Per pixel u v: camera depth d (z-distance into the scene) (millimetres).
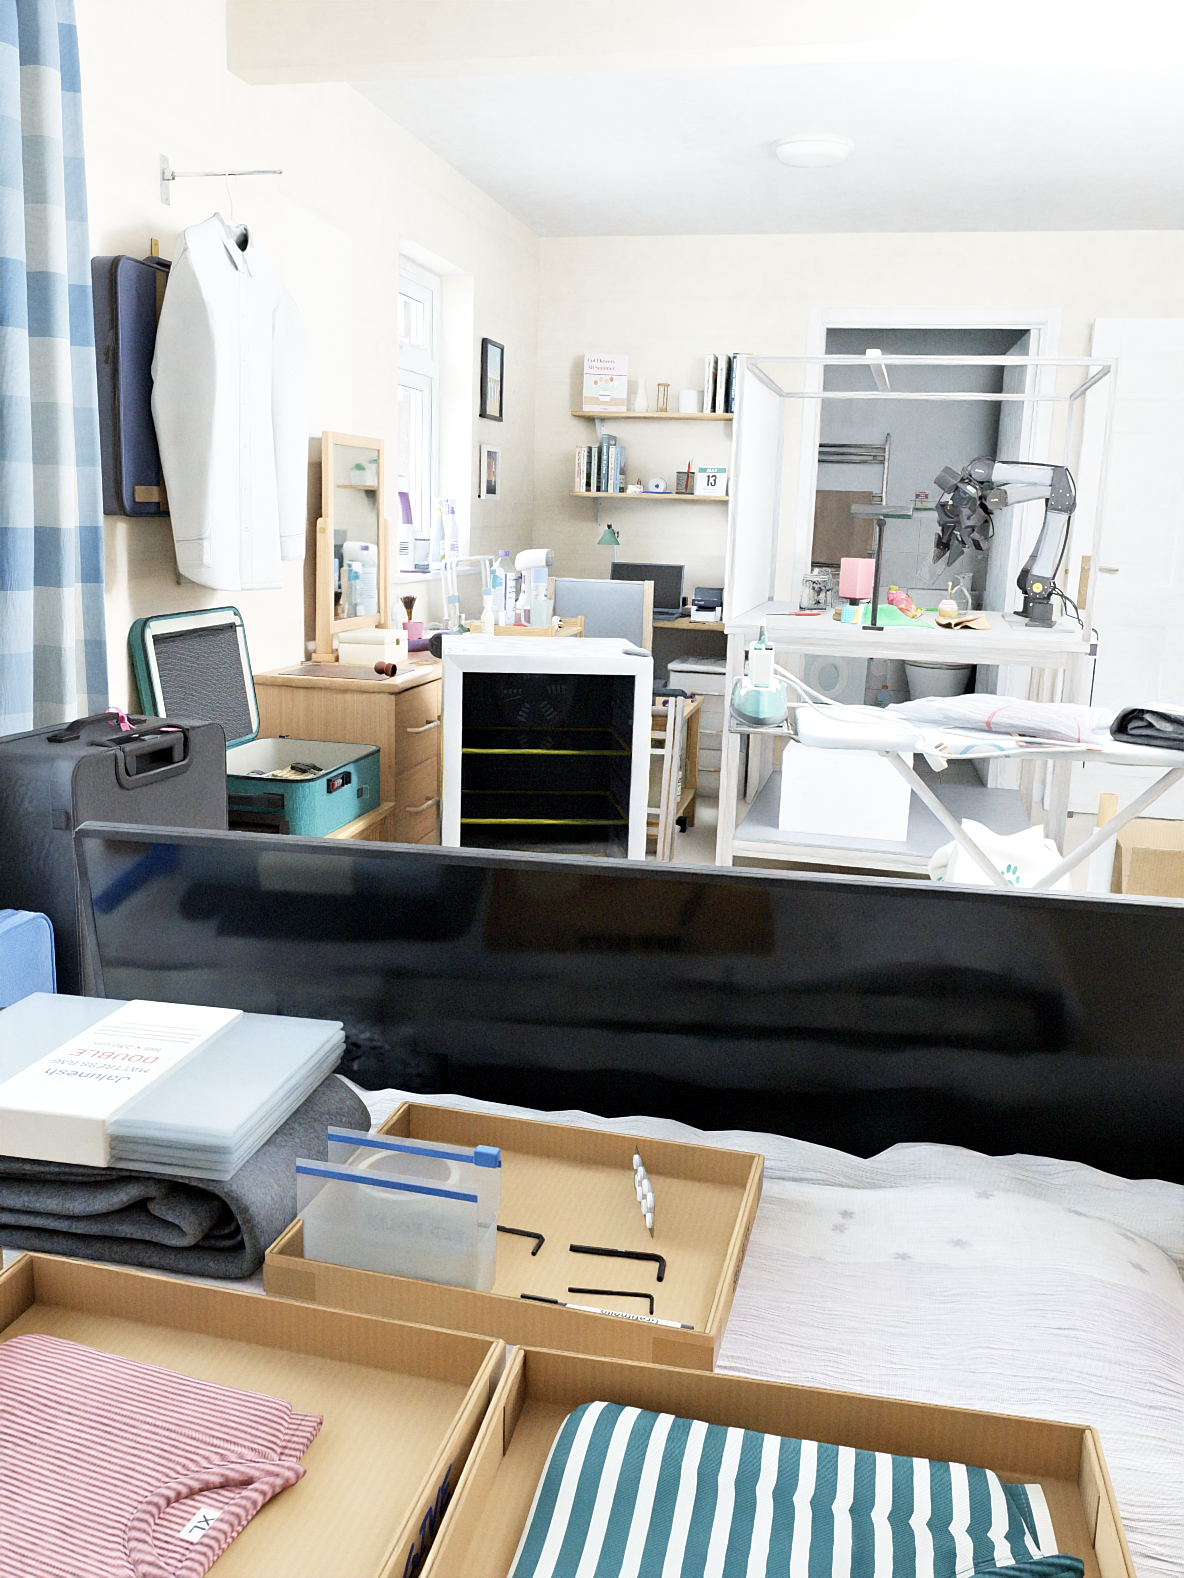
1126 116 3844
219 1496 833
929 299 5543
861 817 4044
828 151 4155
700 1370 914
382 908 1464
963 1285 1094
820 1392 896
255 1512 824
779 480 4860
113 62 2680
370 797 3226
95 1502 821
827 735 2438
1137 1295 1074
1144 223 5195
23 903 2258
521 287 5639
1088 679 5484
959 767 6560
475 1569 792
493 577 4442
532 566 4642
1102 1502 802
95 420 2529
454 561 4679
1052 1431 868
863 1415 893
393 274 4227
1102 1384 962
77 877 2215
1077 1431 865
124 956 1543
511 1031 1496
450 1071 1529
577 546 6076
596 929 1431
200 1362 972
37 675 2518
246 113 3226
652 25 2891
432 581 4818
